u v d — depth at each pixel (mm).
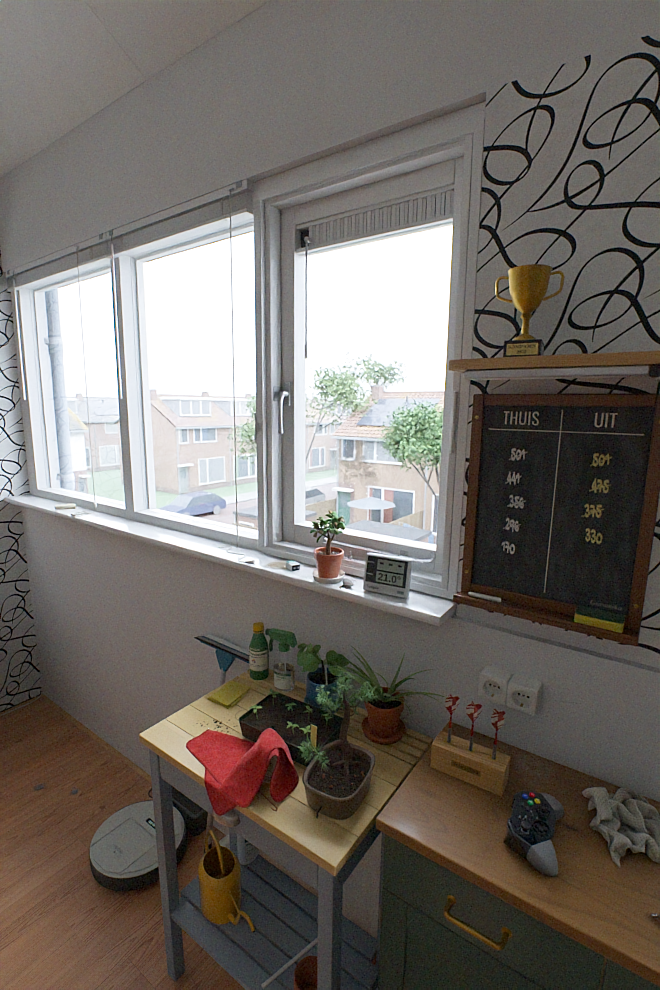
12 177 2105
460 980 847
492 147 955
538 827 817
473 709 970
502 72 925
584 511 945
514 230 955
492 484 1044
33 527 2425
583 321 908
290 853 942
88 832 1805
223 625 1641
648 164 814
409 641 1215
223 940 1214
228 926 1249
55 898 1549
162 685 1925
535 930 739
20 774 2085
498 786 934
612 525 919
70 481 2545
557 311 931
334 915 900
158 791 1206
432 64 999
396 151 1082
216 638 1646
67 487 2540
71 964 1358
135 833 1709
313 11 1140
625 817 846
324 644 1384
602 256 874
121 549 1956
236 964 1159
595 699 974
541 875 770
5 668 2504
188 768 1081
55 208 1931
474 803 918
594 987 695
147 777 2083
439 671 1177
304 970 1061
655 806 907
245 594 1552
